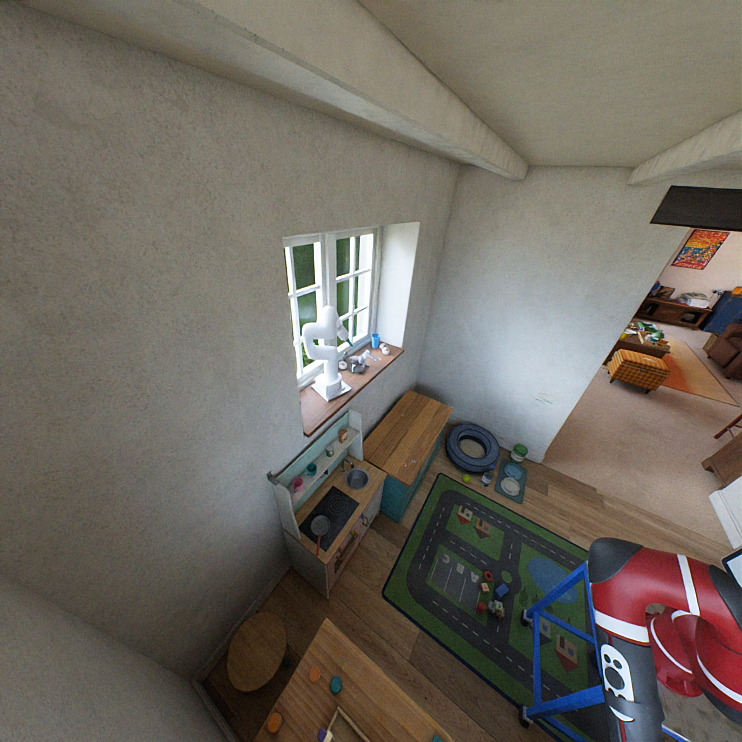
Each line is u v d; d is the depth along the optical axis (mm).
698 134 728
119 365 601
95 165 472
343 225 1067
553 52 393
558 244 1760
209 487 945
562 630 1546
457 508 2112
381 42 363
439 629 1519
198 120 571
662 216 1463
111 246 524
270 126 700
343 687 829
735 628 505
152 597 899
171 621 1012
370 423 2118
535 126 790
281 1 248
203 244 662
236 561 1233
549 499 2228
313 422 1410
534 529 2012
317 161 860
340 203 1011
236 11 223
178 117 543
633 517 2141
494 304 2133
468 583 1707
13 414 491
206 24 221
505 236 1897
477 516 2068
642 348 3810
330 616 1541
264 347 938
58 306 492
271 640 1248
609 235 1614
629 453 2696
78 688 505
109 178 491
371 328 2148
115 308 562
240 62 287
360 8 319
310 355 1459
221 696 1279
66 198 457
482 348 2343
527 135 906
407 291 1896
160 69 499
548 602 1370
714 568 535
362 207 1128
